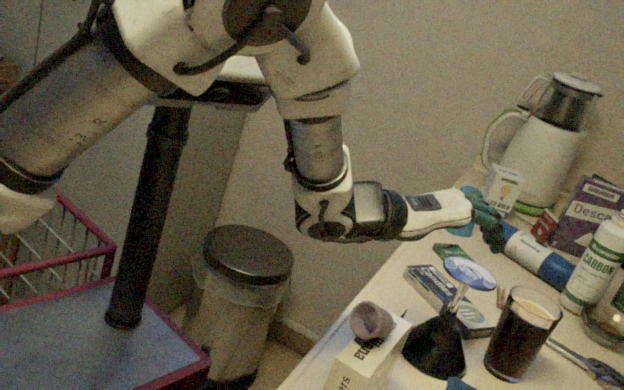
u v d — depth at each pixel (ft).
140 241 2.845
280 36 1.611
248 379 7.040
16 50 6.437
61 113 1.685
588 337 4.141
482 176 6.214
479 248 4.794
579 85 5.339
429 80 6.406
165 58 1.584
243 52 1.637
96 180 6.465
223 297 6.420
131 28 1.541
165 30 1.526
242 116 7.201
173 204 6.668
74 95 1.666
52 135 1.714
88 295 3.162
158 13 1.516
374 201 2.695
